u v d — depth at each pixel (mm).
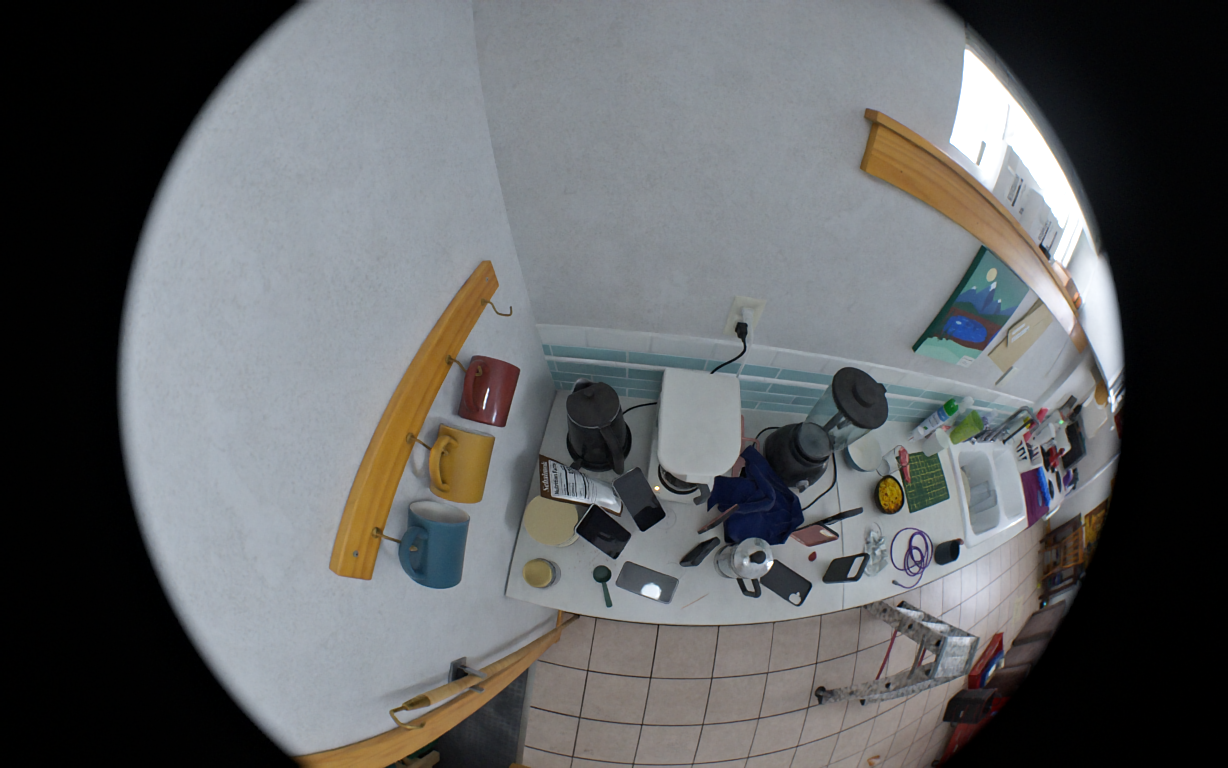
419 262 296
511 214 480
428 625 302
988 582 765
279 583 98
